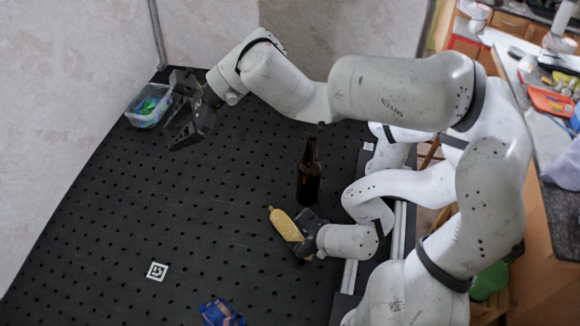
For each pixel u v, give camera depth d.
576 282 1.081
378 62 0.402
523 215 0.315
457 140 0.574
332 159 1.182
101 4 1.031
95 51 1.075
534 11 2.616
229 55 0.590
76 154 1.094
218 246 0.964
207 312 0.829
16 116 0.793
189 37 1.415
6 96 0.743
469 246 0.380
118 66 1.229
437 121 0.360
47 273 0.867
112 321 0.799
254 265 0.929
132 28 1.251
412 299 0.445
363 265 0.932
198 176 1.125
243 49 0.546
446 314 0.401
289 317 0.847
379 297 0.541
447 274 0.421
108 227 0.987
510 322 1.491
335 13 1.197
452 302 0.410
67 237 0.953
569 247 0.947
